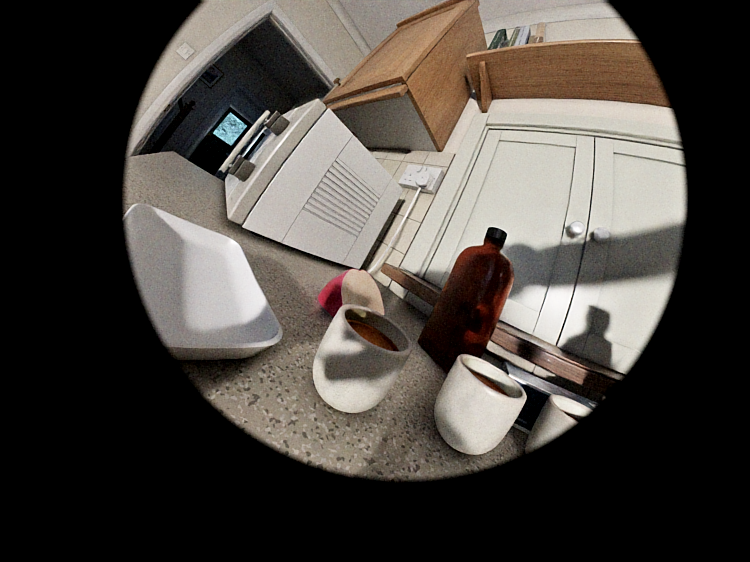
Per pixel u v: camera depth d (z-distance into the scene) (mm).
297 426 64
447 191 574
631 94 382
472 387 97
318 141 339
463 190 574
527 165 510
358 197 445
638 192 321
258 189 277
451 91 651
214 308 98
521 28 568
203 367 62
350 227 451
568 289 319
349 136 388
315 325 169
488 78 629
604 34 573
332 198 392
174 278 92
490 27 1049
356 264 488
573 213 382
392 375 93
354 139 400
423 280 471
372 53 826
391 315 316
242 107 4389
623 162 367
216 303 104
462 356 131
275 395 75
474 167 592
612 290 277
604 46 338
